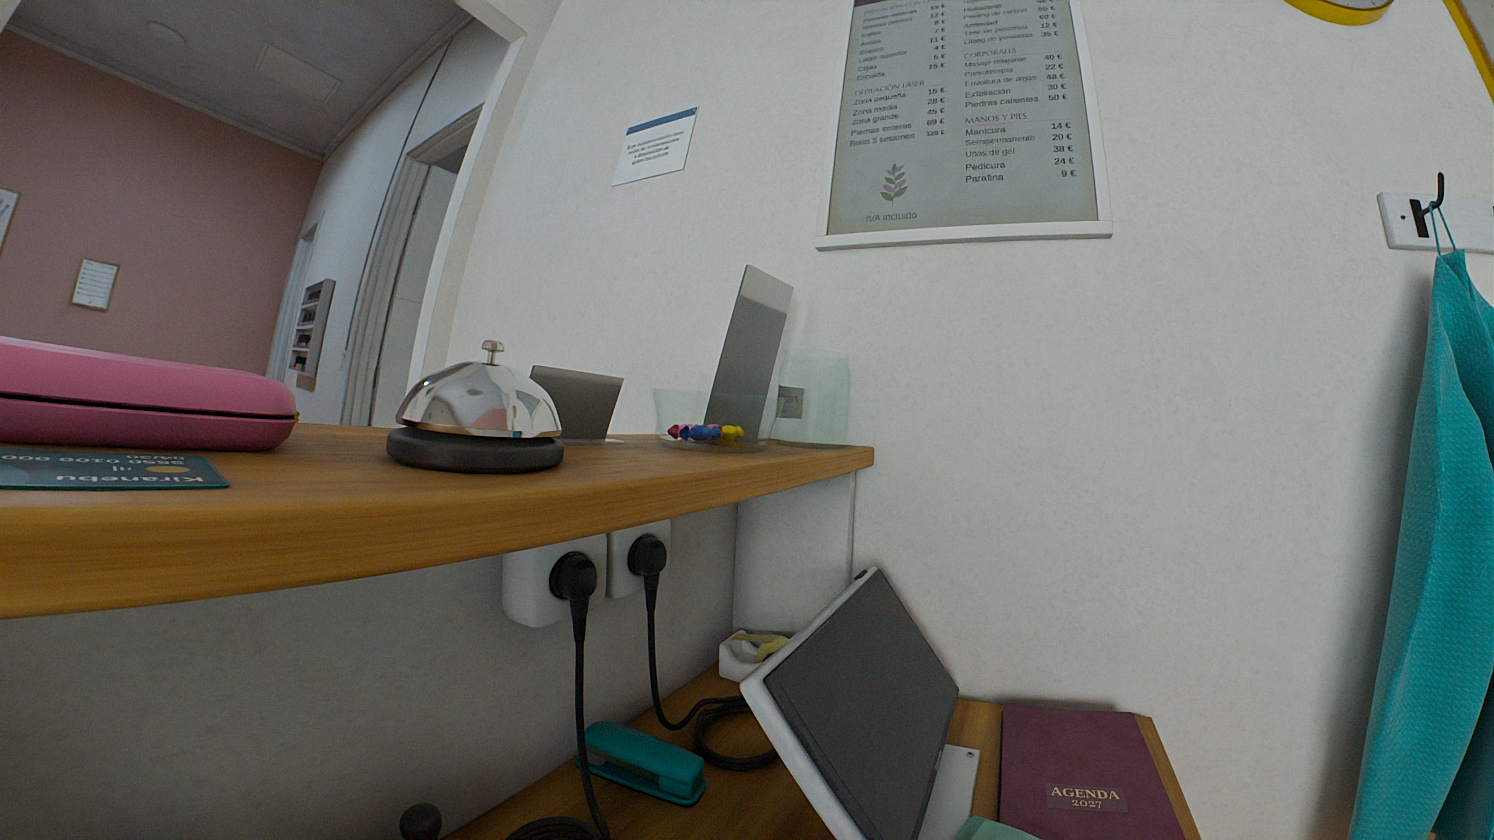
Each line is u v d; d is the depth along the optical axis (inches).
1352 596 14.48
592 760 11.25
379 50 62.14
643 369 27.81
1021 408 20.73
